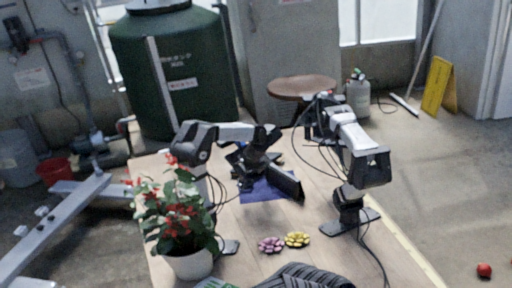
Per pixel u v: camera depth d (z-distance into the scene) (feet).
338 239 5.271
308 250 5.153
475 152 11.053
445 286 4.761
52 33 9.020
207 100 9.677
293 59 10.339
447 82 11.841
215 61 9.252
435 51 12.573
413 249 5.143
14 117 10.230
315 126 4.819
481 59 10.979
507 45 10.552
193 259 4.558
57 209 8.735
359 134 4.297
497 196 9.821
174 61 8.728
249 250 5.167
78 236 9.128
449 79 11.677
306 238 5.259
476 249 8.687
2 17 8.474
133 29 8.281
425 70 13.351
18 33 8.543
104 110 11.390
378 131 11.777
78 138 10.361
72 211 8.692
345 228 5.348
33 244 8.028
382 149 4.170
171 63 8.742
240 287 4.787
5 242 9.068
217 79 9.545
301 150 6.606
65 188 9.507
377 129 11.852
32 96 10.024
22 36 8.637
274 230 5.394
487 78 11.290
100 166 10.782
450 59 12.111
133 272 8.387
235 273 4.926
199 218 4.193
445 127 11.921
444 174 10.394
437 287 4.755
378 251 5.129
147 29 8.249
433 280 4.821
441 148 11.178
